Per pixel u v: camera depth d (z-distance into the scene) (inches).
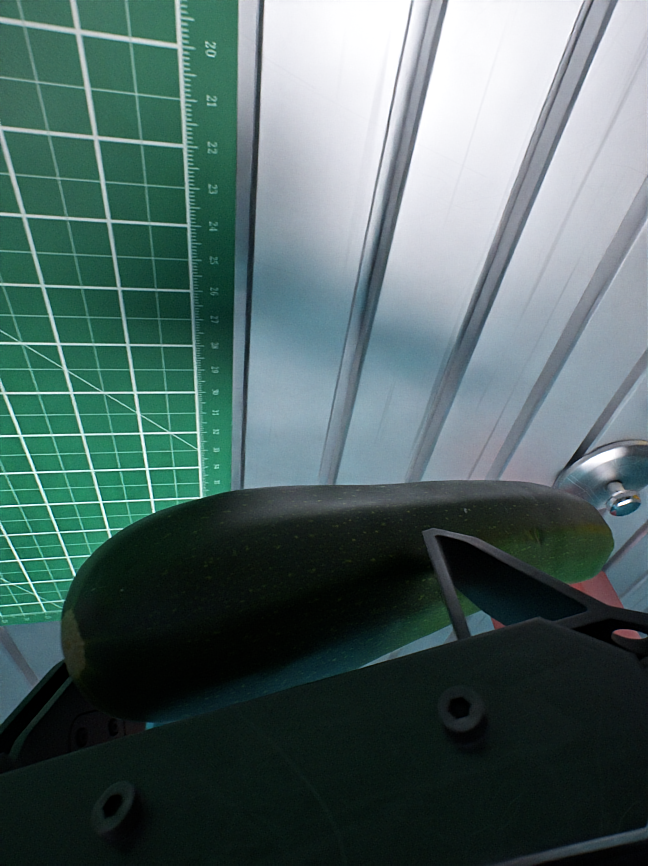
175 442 10.10
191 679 3.99
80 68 5.78
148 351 8.53
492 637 2.41
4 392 8.64
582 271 8.95
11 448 9.53
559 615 4.10
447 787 1.98
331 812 2.04
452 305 9.02
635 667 2.12
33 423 9.20
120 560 4.18
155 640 3.90
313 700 2.43
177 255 7.46
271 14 5.81
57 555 12.06
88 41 5.63
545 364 11.08
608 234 8.51
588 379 10.91
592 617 3.69
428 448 11.88
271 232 7.58
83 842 2.24
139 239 7.21
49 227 6.91
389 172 7.72
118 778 2.42
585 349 10.28
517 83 6.71
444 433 11.39
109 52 5.72
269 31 5.92
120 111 6.12
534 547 6.45
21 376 8.48
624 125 7.31
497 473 12.95
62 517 11.13
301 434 10.69
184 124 6.32
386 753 2.15
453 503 6.05
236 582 4.20
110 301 7.80
